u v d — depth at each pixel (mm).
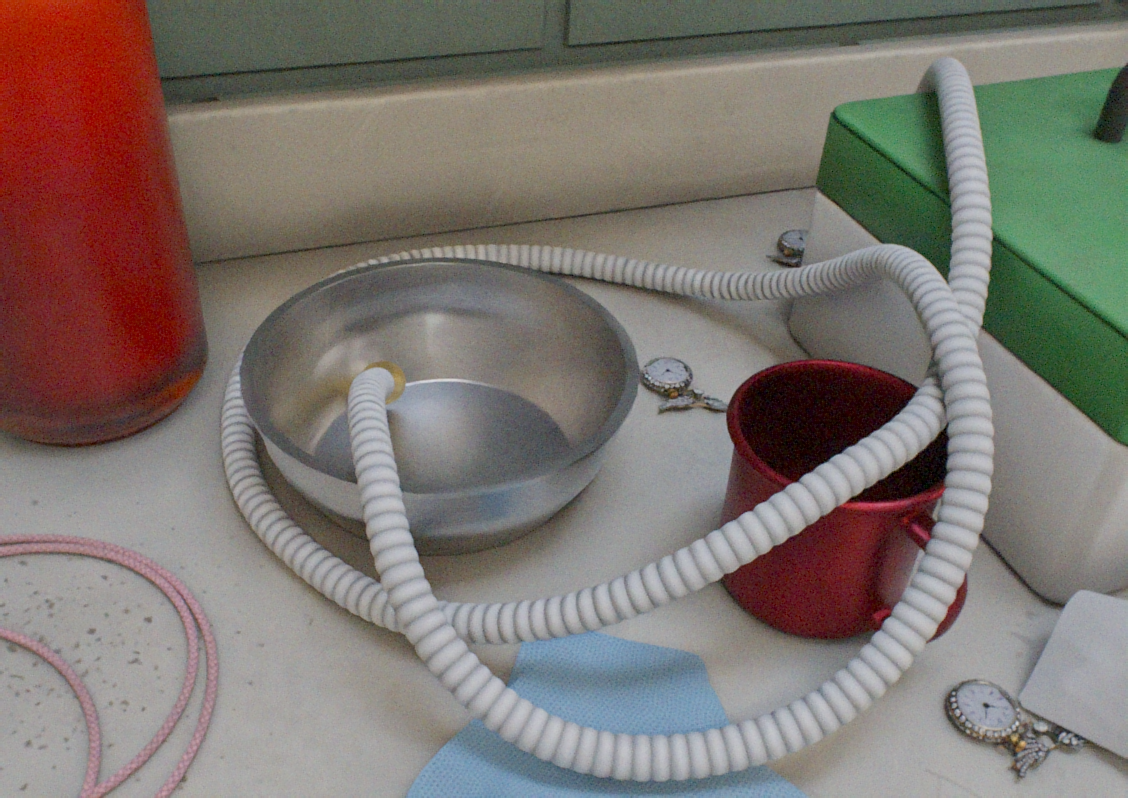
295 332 519
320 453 520
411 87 637
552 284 538
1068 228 457
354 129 630
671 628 453
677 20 676
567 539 489
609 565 478
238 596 456
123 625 441
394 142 642
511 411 550
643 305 637
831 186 552
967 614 466
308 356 531
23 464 511
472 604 420
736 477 437
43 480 504
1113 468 423
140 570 460
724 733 378
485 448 528
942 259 486
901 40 737
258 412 453
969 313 430
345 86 638
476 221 690
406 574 388
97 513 489
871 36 730
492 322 562
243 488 484
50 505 491
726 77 686
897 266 454
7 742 398
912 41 730
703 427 554
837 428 478
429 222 680
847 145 533
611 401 513
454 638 385
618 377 505
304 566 453
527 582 469
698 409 565
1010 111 547
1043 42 747
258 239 651
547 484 443
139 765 390
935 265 491
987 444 386
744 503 433
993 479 483
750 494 427
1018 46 742
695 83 681
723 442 545
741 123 709
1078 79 583
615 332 508
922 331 508
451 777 384
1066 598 464
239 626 444
